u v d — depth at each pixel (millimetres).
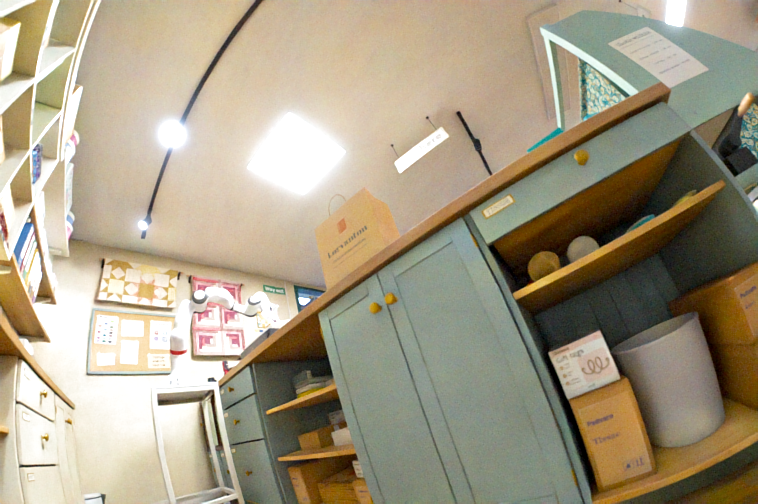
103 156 964
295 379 1278
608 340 862
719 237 395
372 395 724
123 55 566
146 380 1566
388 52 1277
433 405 613
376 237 789
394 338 697
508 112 1993
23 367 315
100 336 1326
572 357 512
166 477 792
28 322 598
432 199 2945
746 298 290
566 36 551
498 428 524
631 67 455
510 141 2361
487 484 517
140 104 873
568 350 519
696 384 367
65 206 761
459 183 2810
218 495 1604
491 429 533
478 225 596
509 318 537
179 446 1566
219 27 758
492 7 1058
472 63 1473
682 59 350
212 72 973
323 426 1352
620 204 613
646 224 417
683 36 324
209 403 1967
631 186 525
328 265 892
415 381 648
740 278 300
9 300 429
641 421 396
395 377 683
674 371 401
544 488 448
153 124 1035
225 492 1221
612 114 409
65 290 1133
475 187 590
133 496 1063
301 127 1576
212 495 1564
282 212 2326
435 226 645
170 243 1988
